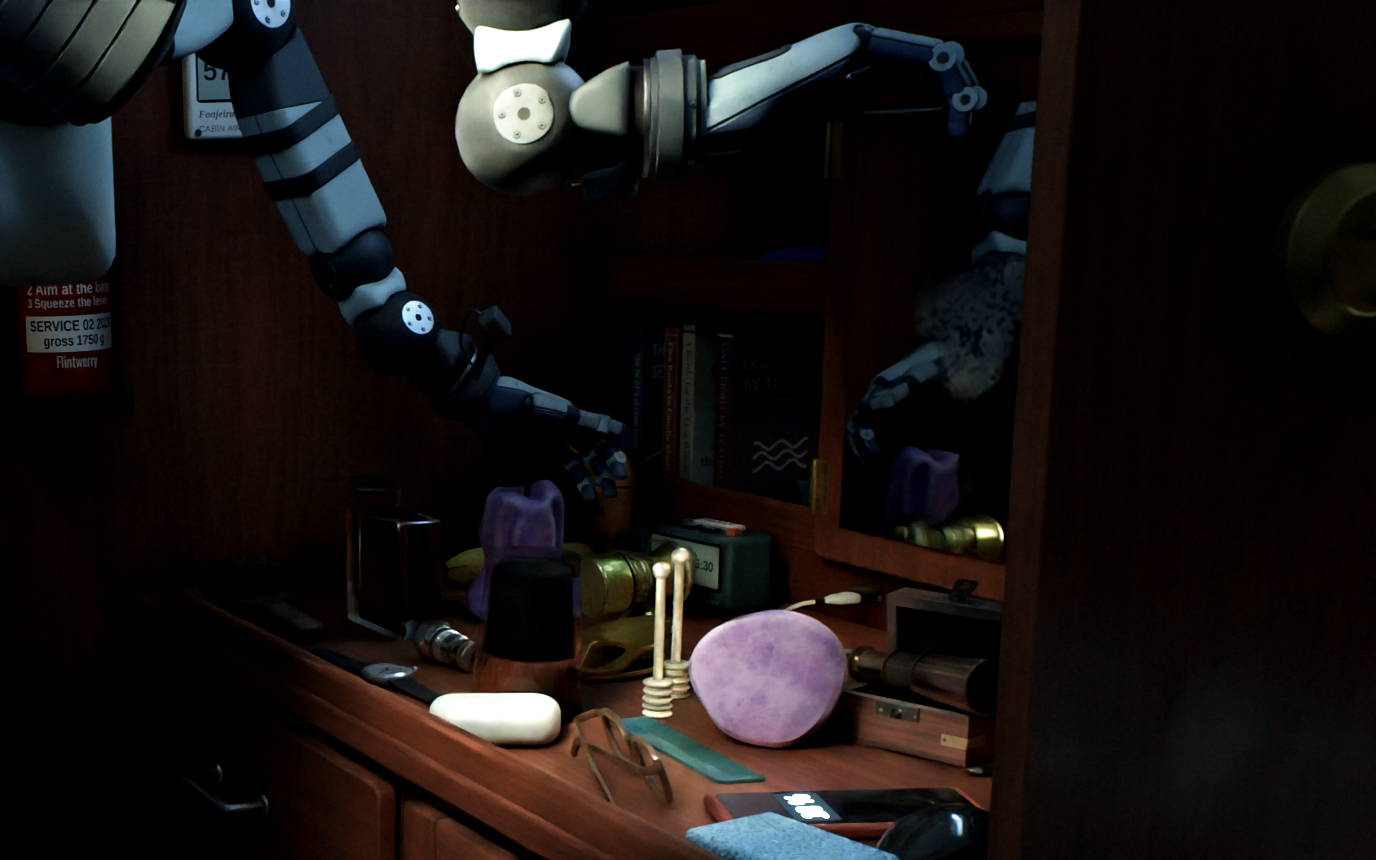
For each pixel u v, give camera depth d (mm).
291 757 1624
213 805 1695
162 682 1894
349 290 1756
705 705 1415
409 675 1608
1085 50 836
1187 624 914
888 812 1236
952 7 1563
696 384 2002
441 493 2076
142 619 1942
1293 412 908
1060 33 842
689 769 1367
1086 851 922
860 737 1409
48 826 2013
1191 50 853
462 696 1450
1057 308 858
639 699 1543
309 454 2021
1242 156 872
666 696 1490
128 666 2005
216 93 1899
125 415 1953
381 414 2037
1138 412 882
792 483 1913
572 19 1081
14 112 1216
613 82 1059
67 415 1825
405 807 1446
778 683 1393
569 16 1077
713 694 1410
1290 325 898
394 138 1983
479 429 1791
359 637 1773
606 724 1388
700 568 1813
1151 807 929
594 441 1810
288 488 2021
